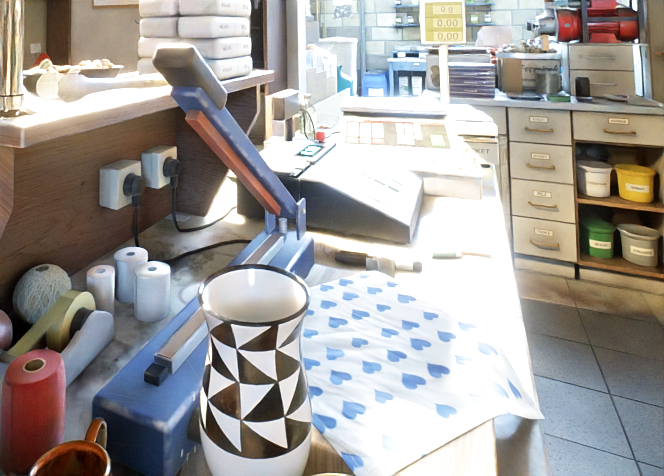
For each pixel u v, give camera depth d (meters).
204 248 0.859
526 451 0.448
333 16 9.130
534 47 3.025
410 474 0.383
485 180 1.247
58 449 0.379
